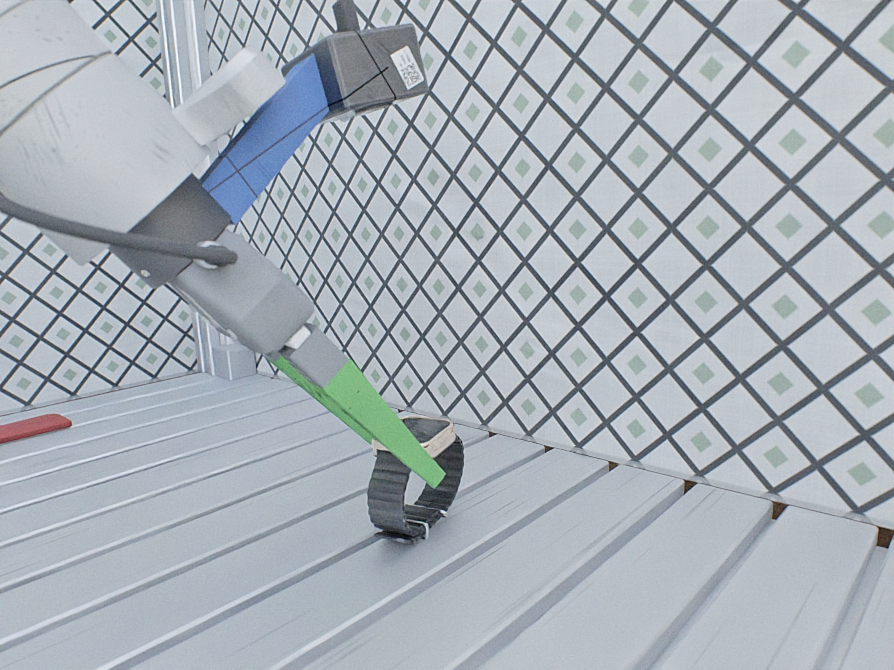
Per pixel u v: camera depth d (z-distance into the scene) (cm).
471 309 52.4
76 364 69.6
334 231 62.9
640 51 39.1
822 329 35.0
